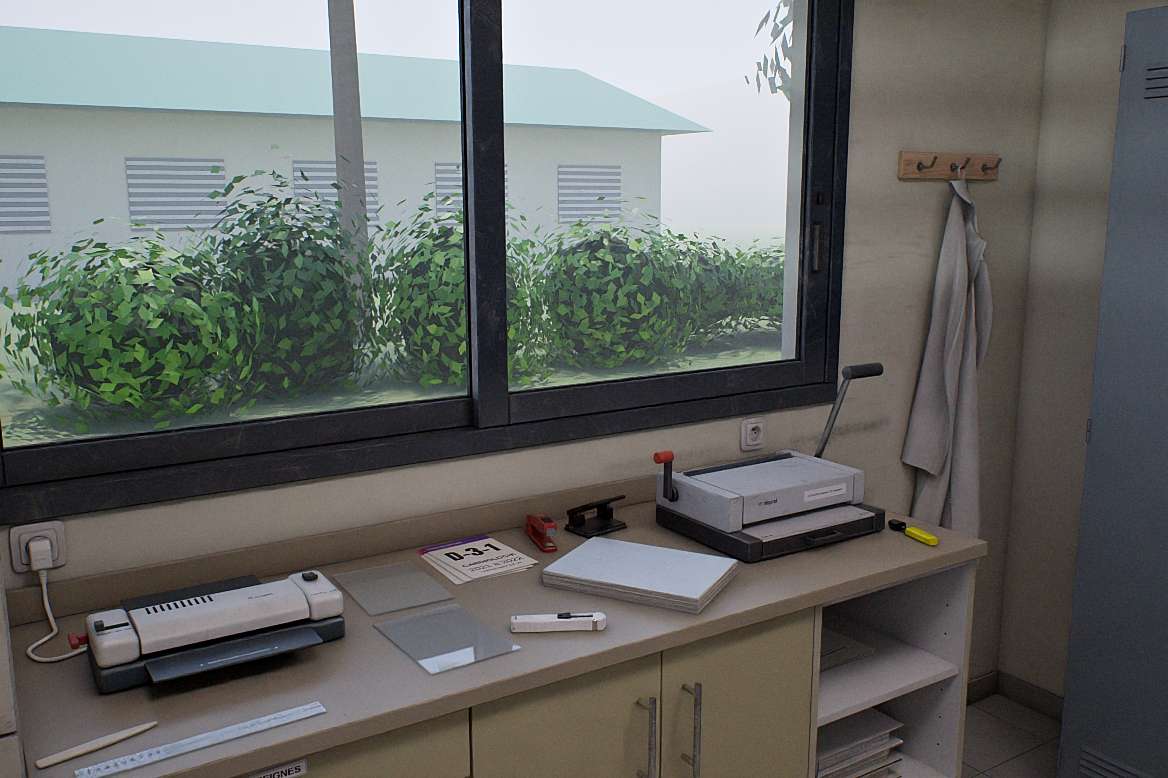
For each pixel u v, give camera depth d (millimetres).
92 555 1760
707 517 2047
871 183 2638
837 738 2139
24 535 1686
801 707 1891
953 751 2193
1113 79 2781
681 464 2441
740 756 1824
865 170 2619
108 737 1328
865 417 2765
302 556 1936
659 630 1665
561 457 2252
